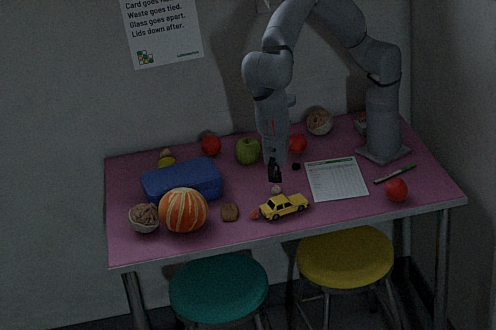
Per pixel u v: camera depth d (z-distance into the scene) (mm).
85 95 2223
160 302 2668
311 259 2260
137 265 1866
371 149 2148
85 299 2600
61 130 2265
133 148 2341
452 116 2107
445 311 2198
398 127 2121
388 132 2099
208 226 1960
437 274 2130
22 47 2114
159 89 2258
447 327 2471
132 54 2186
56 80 2183
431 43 2157
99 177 2370
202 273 2257
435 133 2269
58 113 2236
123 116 2280
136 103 2267
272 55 1528
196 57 2228
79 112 2247
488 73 1820
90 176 2362
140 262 1866
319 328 2641
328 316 2258
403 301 2711
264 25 2218
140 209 1929
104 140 2309
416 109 2399
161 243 1918
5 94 2174
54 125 2252
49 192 2364
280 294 2742
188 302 2154
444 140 2205
